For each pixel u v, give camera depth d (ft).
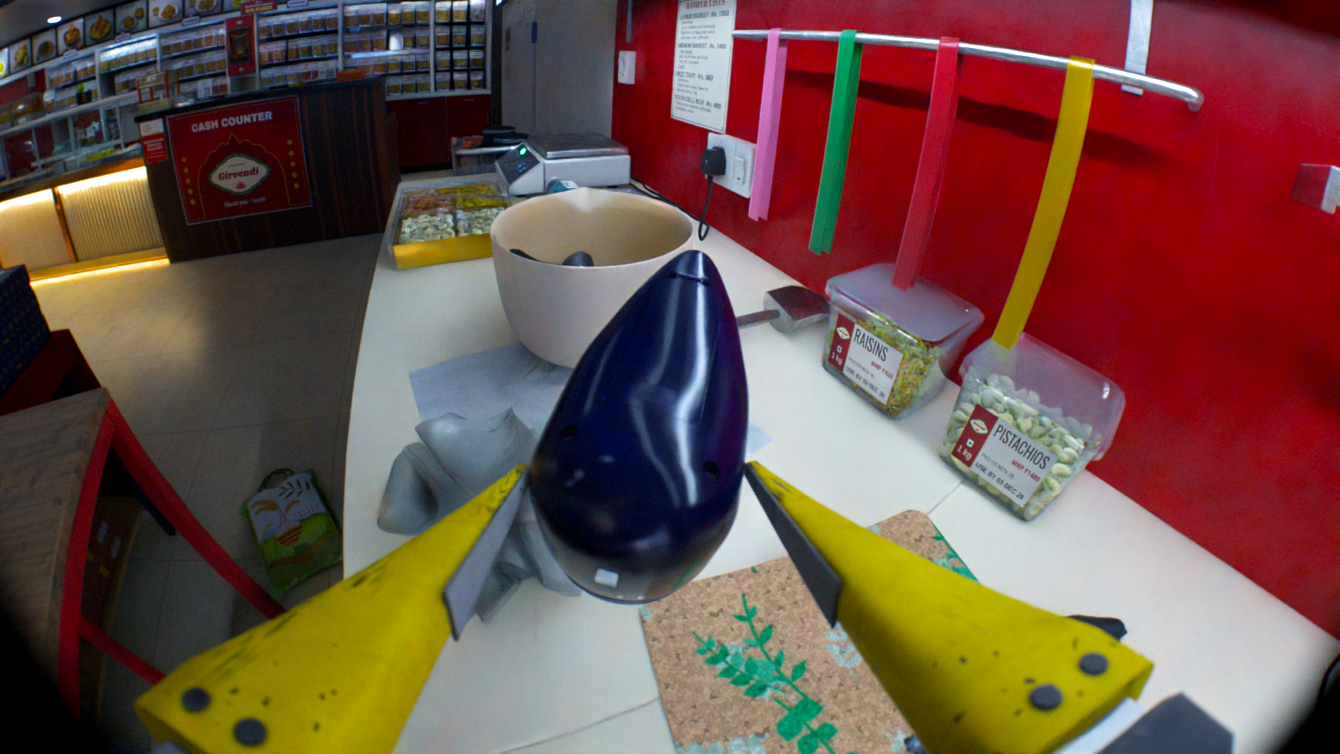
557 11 5.866
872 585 0.198
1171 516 0.685
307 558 2.290
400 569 0.191
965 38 1.295
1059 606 0.606
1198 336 0.706
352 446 0.990
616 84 4.030
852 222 1.892
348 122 7.829
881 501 1.018
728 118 2.596
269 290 6.151
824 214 1.748
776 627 0.694
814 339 1.774
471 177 3.633
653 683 0.577
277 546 2.212
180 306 4.962
